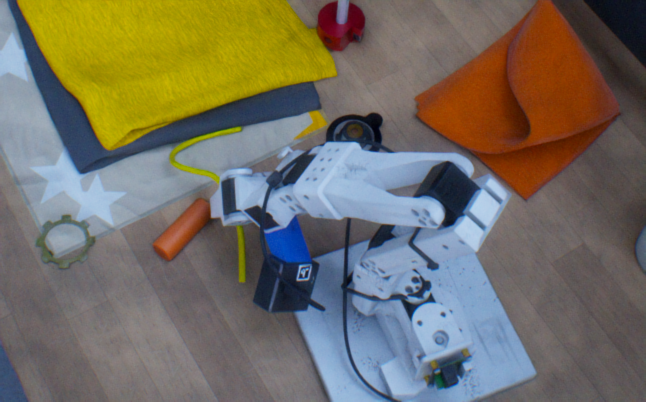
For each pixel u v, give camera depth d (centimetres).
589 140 104.8
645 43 109.4
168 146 103.5
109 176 101.2
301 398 88.6
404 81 109.3
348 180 78.2
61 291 93.8
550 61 103.5
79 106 103.8
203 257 96.5
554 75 102.4
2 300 93.0
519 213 100.3
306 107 106.1
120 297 93.7
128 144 101.3
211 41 109.7
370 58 110.9
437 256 74.6
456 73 109.2
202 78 106.1
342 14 109.0
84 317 92.4
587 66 103.4
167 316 92.8
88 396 87.9
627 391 89.5
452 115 105.4
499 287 95.5
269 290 84.1
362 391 87.9
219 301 93.9
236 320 92.8
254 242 97.6
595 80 103.1
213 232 98.1
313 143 104.4
